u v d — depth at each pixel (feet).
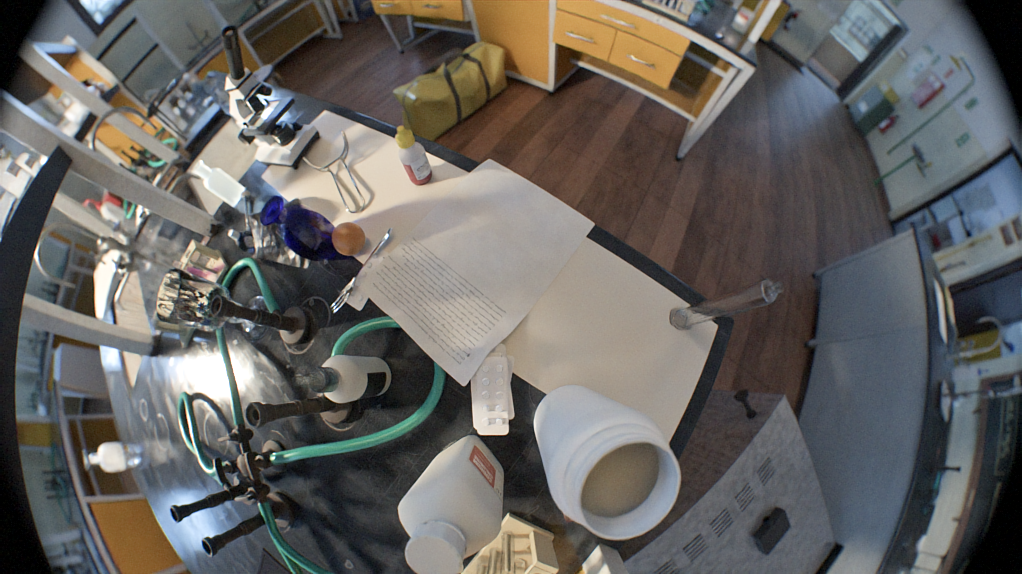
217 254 1.199
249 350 1.069
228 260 1.225
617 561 0.738
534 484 0.921
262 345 1.079
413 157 1.155
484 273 1.167
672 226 4.200
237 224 1.300
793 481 1.273
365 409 1.008
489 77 4.478
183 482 0.790
